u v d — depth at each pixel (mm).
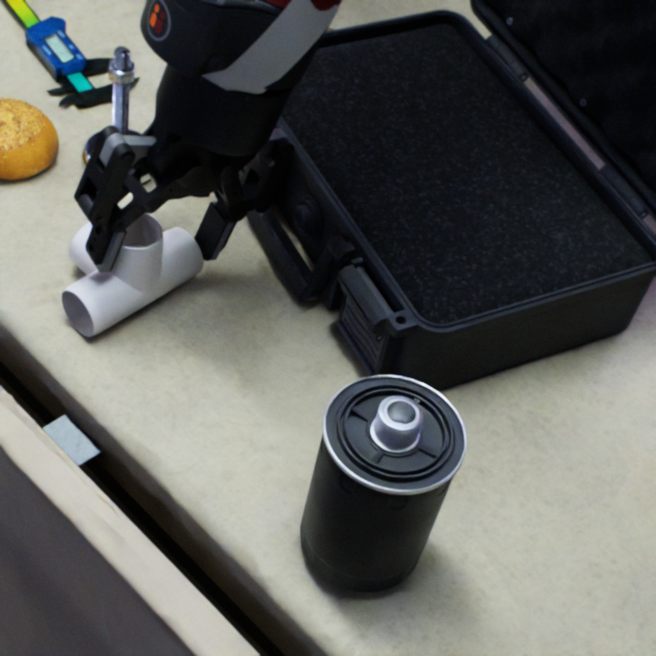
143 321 850
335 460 648
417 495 647
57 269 870
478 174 878
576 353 879
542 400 848
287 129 876
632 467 822
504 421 833
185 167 758
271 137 801
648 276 838
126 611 769
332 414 666
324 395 829
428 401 678
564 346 869
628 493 808
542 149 903
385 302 804
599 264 837
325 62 936
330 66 933
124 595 756
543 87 934
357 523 672
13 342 845
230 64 686
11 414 806
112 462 821
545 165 893
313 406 822
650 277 841
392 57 949
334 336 862
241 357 841
